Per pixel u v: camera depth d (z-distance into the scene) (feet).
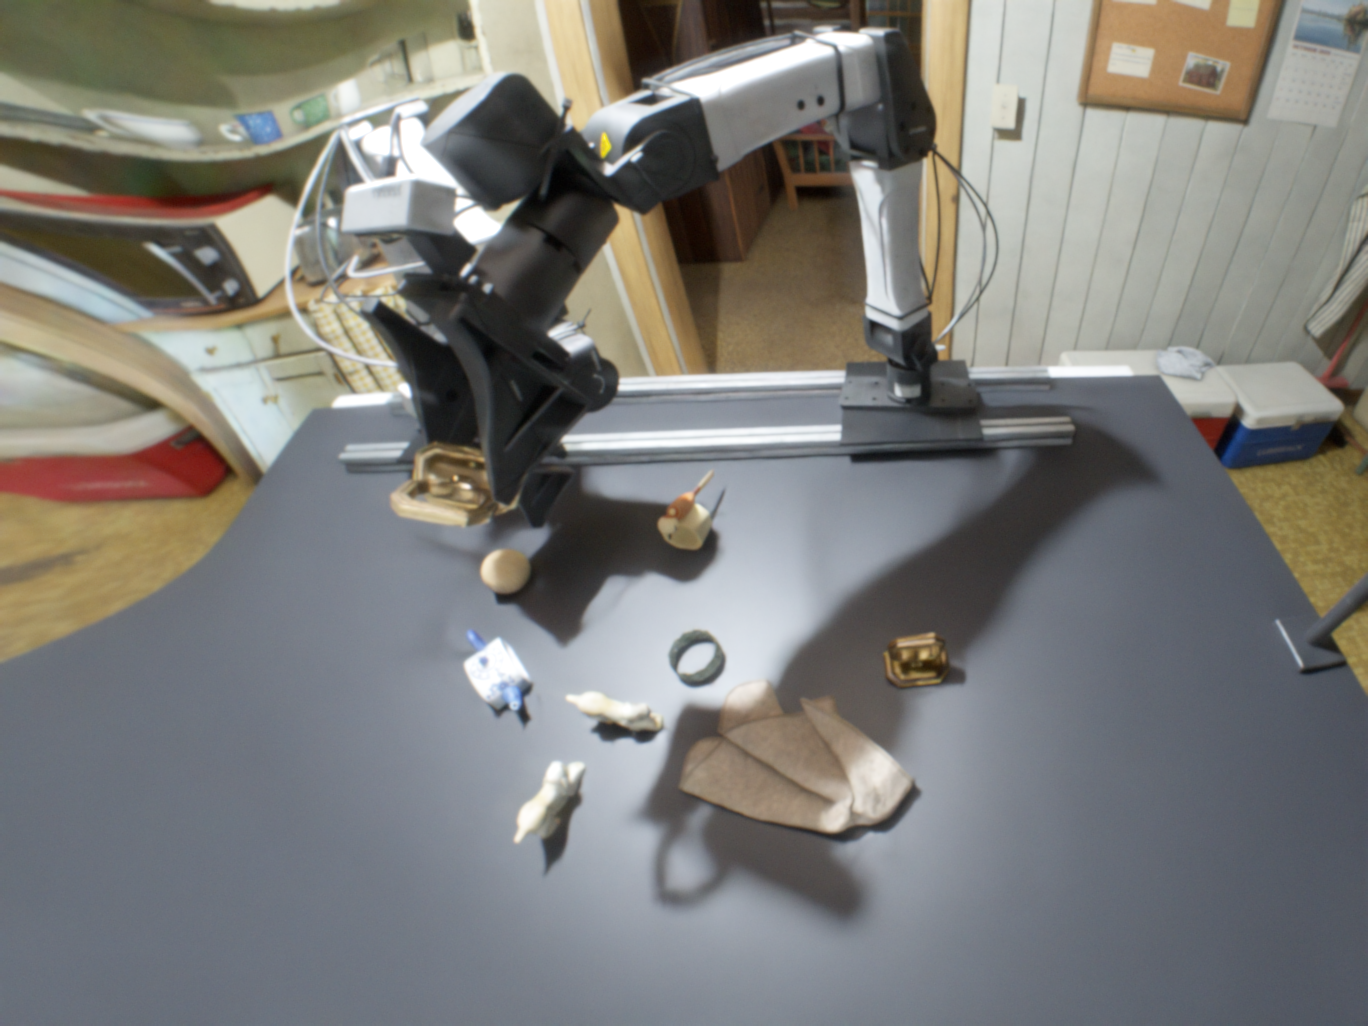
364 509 1.914
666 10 7.592
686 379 2.596
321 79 3.218
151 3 2.580
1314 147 5.296
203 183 3.411
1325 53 4.619
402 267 1.223
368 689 1.361
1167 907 1.195
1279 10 4.349
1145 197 5.517
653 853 1.207
